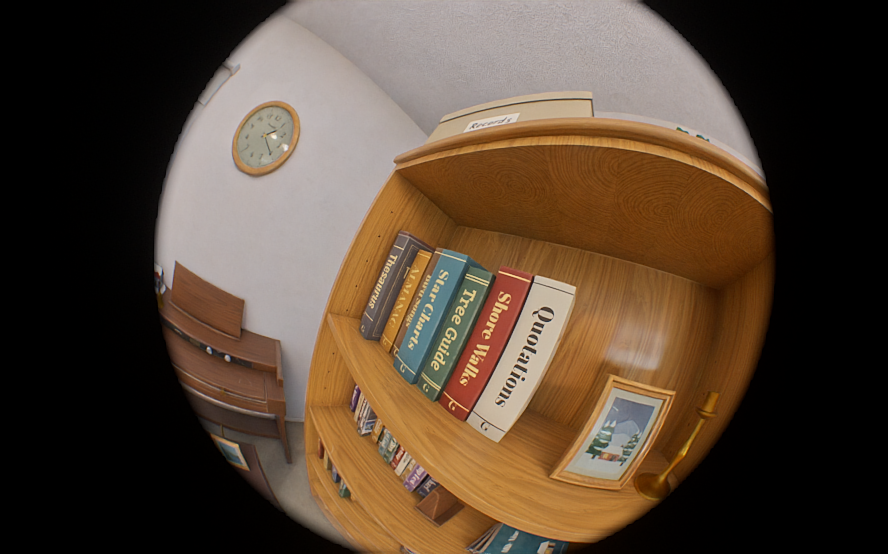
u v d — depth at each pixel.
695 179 0.073
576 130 0.148
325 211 0.788
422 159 0.321
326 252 0.842
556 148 0.170
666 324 0.201
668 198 0.122
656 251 0.210
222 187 0.284
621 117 0.412
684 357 0.147
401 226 0.439
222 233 0.339
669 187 0.110
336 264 0.902
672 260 0.194
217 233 0.311
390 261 0.357
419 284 0.344
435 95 0.754
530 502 0.062
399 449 0.255
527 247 0.437
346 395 0.382
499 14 0.243
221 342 0.252
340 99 0.619
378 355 0.287
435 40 0.415
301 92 0.432
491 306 0.248
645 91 0.253
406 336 0.288
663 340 0.194
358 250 0.367
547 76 0.453
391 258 0.359
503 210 0.371
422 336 0.269
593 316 0.300
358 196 0.912
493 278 0.263
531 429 0.213
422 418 0.178
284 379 0.646
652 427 0.078
